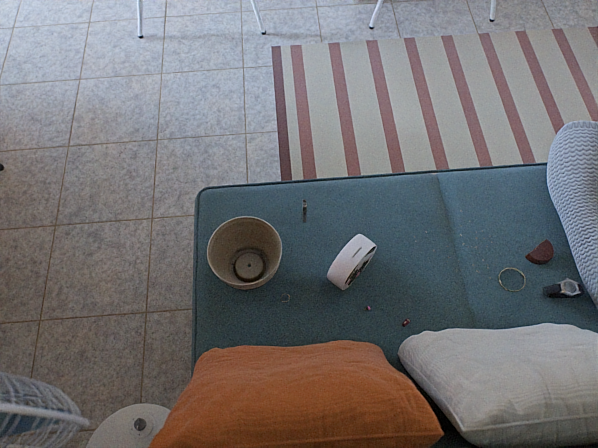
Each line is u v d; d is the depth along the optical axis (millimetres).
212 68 2016
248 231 1135
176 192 1747
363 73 1985
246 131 1866
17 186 1768
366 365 756
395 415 671
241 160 1806
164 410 1398
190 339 1506
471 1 2179
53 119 1907
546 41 2054
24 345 1504
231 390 725
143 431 1353
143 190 1753
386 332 1078
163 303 1560
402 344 1032
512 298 1107
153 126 1883
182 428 676
